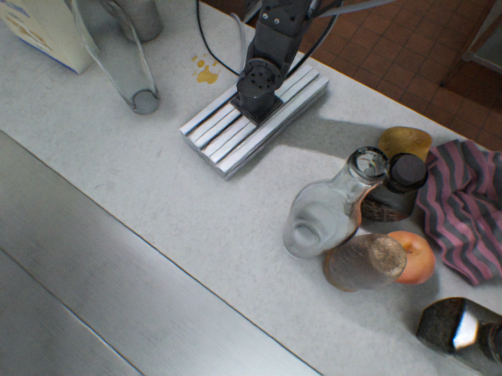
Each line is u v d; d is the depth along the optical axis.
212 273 0.472
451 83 1.715
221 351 0.433
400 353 0.429
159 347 0.436
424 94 1.691
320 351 0.432
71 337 0.442
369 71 1.751
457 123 1.623
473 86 1.706
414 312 0.448
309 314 0.449
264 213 0.504
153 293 0.462
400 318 0.445
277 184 0.522
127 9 0.566
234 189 0.520
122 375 0.424
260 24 0.344
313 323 0.445
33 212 0.510
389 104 0.577
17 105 0.586
